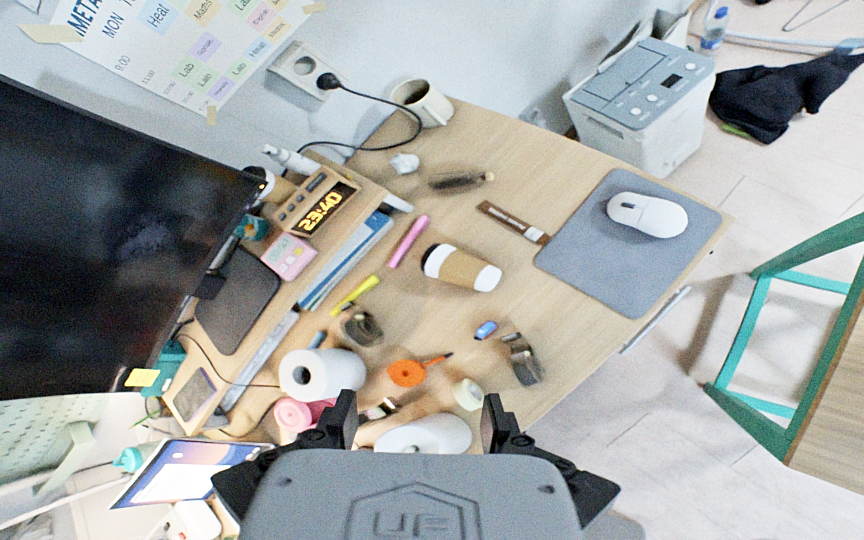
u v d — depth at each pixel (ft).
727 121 3.644
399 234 2.331
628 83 2.633
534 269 1.980
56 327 1.522
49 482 2.396
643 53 2.625
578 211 1.920
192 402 2.357
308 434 0.538
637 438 3.662
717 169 3.735
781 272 2.803
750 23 3.756
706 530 3.188
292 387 2.069
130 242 1.540
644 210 1.677
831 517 2.871
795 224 3.335
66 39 1.221
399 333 2.225
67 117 1.104
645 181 1.802
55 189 1.208
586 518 0.403
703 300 3.644
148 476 2.066
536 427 4.111
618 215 1.761
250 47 1.615
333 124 2.343
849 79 3.315
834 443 1.300
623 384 3.835
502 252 2.061
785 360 3.203
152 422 2.718
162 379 2.409
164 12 1.318
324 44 1.850
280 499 0.352
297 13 1.619
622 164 1.872
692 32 4.002
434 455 0.446
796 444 1.352
